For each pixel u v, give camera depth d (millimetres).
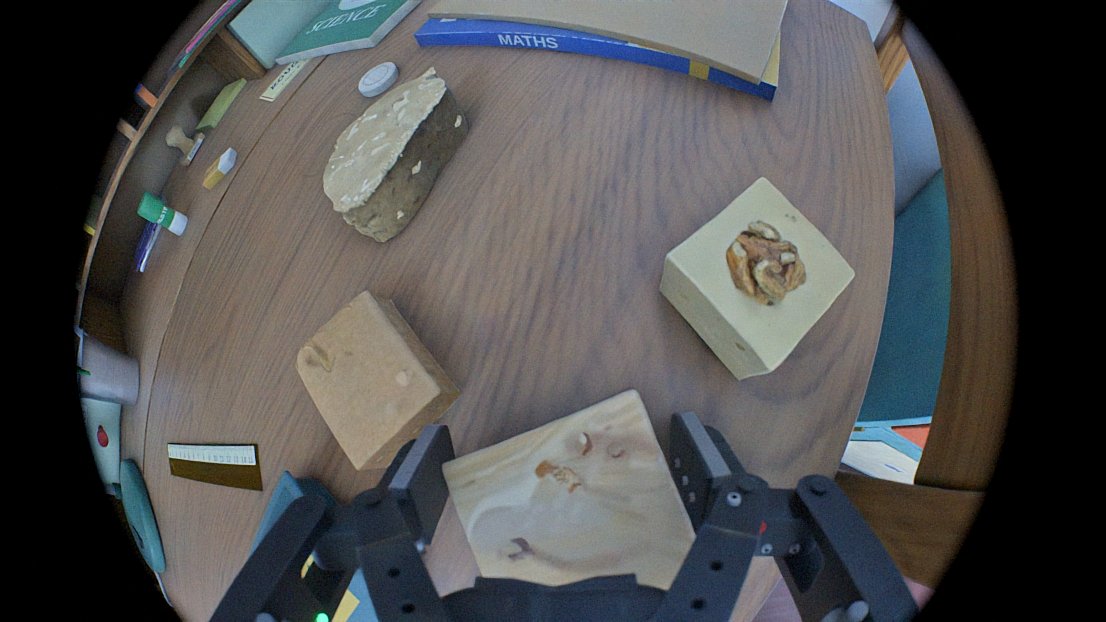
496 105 191
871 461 478
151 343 228
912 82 205
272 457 166
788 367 131
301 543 64
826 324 131
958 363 75
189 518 172
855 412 119
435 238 175
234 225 222
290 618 51
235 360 188
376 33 233
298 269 191
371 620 114
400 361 140
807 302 103
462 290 165
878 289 128
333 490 154
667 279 130
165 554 172
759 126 158
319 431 163
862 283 131
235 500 165
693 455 97
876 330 125
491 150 182
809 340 131
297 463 162
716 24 158
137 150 235
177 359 208
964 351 73
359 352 141
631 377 143
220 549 160
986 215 61
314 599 61
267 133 246
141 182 270
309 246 194
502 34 194
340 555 76
